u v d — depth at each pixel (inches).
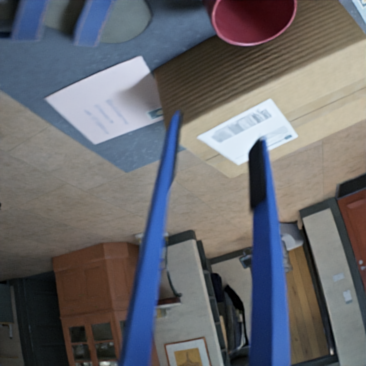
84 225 123.61
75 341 152.80
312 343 184.81
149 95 18.83
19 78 15.11
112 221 125.29
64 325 141.92
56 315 203.14
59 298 148.46
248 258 188.94
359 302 137.65
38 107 17.51
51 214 108.14
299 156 106.34
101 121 20.03
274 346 3.64
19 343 173.60
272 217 4.76
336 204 159.86
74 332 155.75
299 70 12.64
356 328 134.17
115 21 12.98
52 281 215.46
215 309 160.86
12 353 173.30
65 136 70.99
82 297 143.45
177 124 5.25
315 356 180.44
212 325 136.63
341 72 13.10
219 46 15.14
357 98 15.24
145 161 25.86
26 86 15.77
